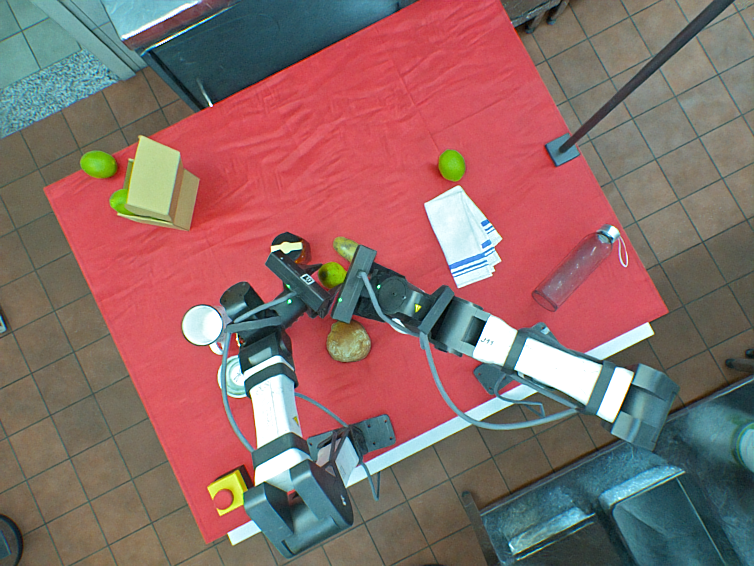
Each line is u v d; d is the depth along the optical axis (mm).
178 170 764
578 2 1690
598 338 887
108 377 1662
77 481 1644
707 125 1649
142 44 840
